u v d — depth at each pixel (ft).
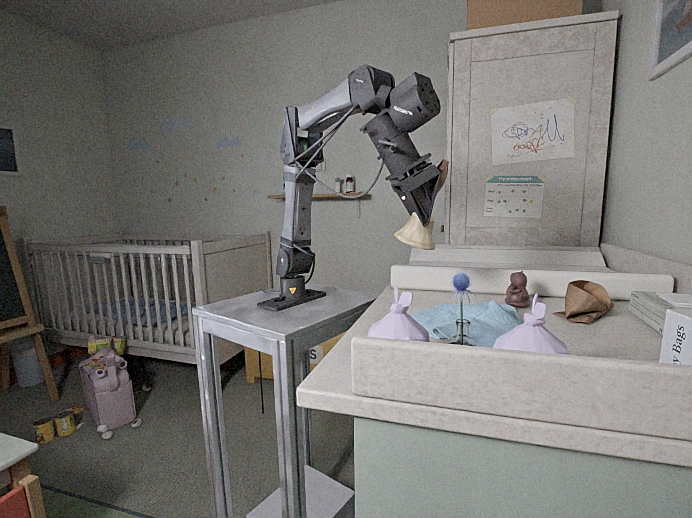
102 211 9.405
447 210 4.540
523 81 4.051
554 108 3.997
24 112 7.562
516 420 1.163
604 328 1.994
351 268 8.035
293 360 2.351
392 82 2.099
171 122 8.838
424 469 1.327
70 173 8.566
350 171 7.687
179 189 9.087
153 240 9.607
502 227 4.369
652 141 3.122
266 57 7.837
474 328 1.923
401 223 7.539
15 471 2.911
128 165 9.460
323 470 4.941
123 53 8.948
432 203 2.055
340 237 7.995
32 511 2.518
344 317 2.782
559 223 4.175
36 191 7.864
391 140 2.005
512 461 1.222
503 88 4.123
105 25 7.877
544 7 3.969
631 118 3.527
